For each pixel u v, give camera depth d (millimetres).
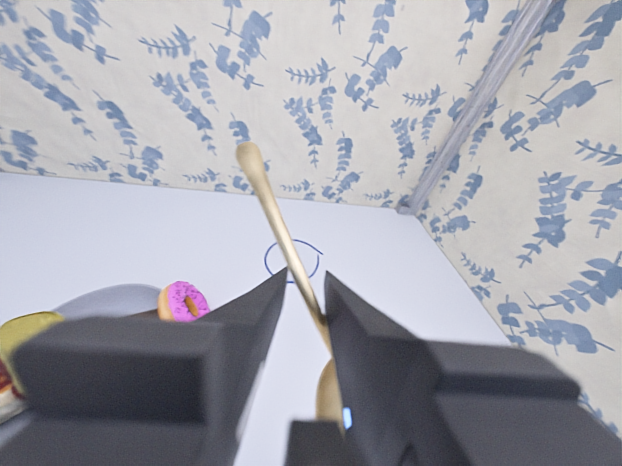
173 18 398
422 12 420
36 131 514
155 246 473
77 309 321
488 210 506
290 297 433
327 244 579
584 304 336
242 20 408
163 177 631
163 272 427
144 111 504
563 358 357
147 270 424
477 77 510
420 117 567
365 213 739
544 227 395
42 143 535
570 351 349
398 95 524
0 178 557
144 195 606
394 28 434
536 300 400
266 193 120
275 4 396
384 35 441
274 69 467
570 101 369
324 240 590
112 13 387
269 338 76
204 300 369
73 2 373
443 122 582
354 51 456
